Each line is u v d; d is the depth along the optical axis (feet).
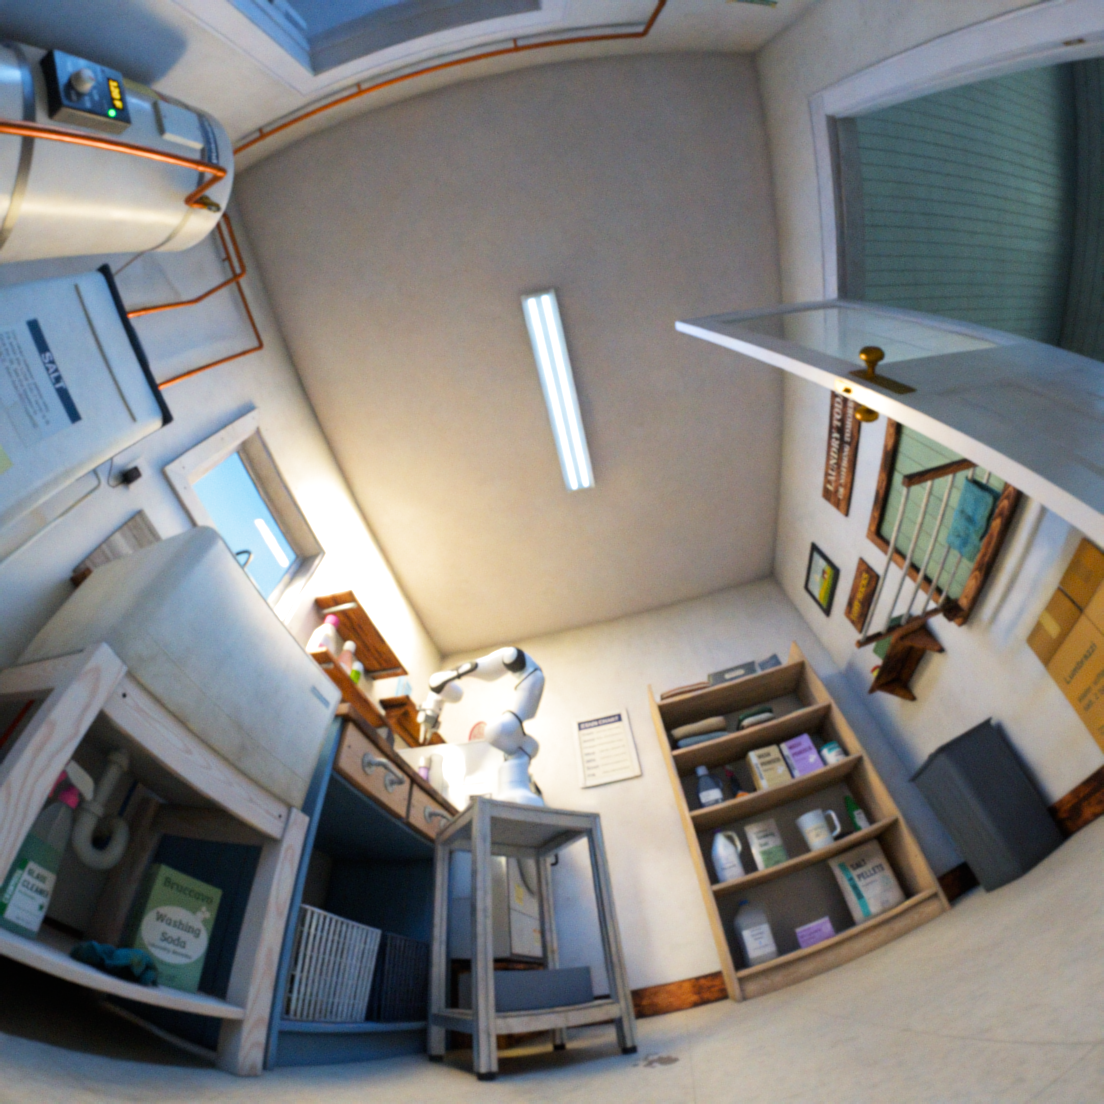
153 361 3.463
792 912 4.610
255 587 2.576
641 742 7.889
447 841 3.671
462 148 5.223
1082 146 4.002
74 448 1.438
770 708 6.968
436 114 4.850
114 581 1.951
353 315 6.417
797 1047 1.175
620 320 7.077
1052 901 1.143
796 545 9.172
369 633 6.587
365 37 3.004
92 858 1.280
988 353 2.475
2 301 0.912
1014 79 3.654
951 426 1.691
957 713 4.547
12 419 1.050
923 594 5.184
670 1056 1.675
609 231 6.225
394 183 5.363
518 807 3.533
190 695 1.798
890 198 5.478
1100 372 1.852
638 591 10.549
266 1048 1.124
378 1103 0.937
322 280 5.996
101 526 2.672
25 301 1.051
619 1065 1.674
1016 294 6.451
